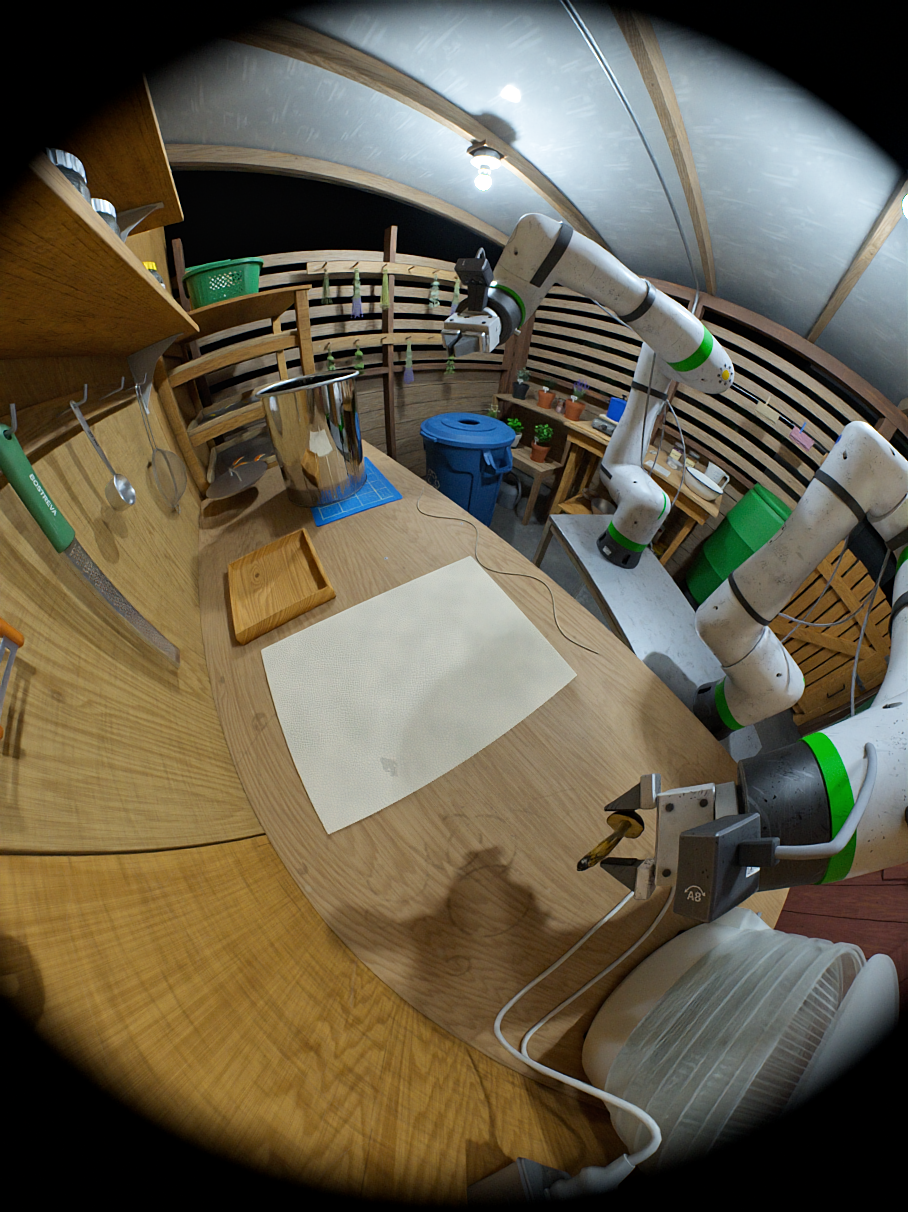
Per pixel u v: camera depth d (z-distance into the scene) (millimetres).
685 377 338
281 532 533
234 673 333
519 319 292
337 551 508
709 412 2184
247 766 257
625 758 312
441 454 1421
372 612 426
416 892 197
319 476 533
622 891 188
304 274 649
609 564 737
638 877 105
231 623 384
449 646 403
